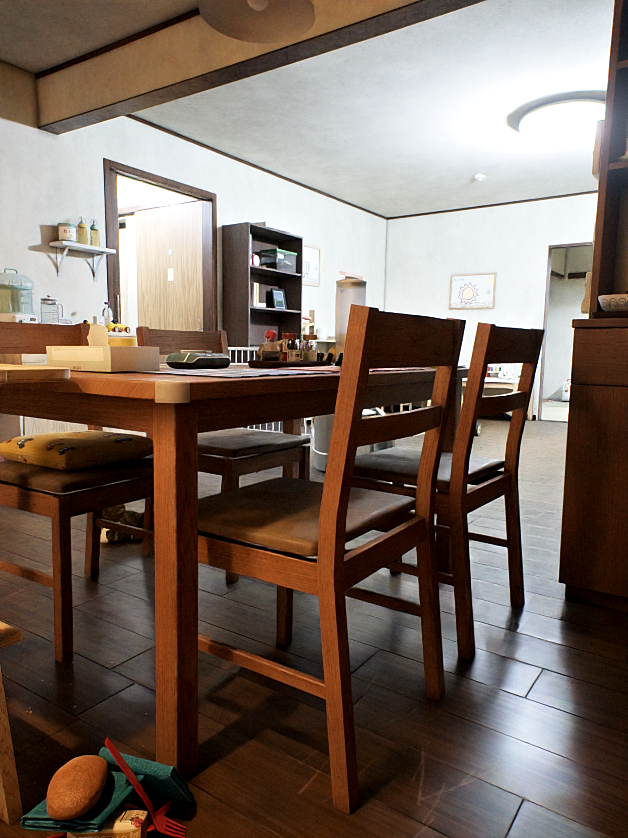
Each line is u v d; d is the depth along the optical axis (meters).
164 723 1.058
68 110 3.682
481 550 2.320
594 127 4.219
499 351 1.478
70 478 1.457
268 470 3.769
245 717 1.254
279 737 1.192
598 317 1.737
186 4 3.002
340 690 0.990
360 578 1.073
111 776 0.963
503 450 4.686
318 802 1.028
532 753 1.163
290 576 1.036
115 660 1.473
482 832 0.974
